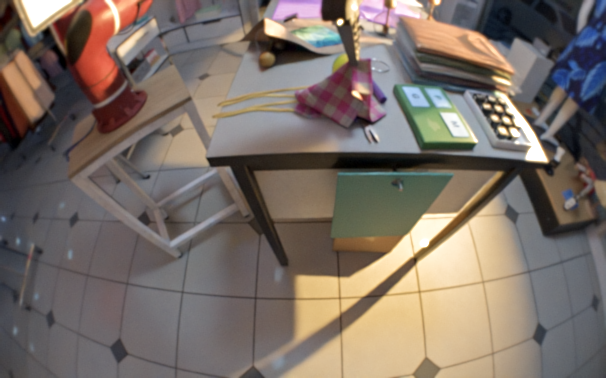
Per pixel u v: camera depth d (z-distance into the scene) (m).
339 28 0.280
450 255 1.143
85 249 1.176
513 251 1.122
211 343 0.955
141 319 0.989
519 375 0.758
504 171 0.480
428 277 1.093
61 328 0.881
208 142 0.780
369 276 1.113
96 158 0.529
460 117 0.416
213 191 1.378
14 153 1.928
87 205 1.354
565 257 1.055
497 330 0.913
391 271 1.120
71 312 0.950
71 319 0.927
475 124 0.437
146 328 0.967
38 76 1.257
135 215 1.304
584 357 0.670
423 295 1.049
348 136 0.413
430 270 1.110
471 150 0.398
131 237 1.228
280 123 0.434
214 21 2.235
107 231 1.247
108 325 0.948
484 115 0.442
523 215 1.237
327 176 0.547
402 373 0.870
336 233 0.645
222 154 0.400
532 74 1.308
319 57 0.566
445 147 0.391
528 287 1.002
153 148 1.595
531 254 1.100
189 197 1.361
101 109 0.517
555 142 1.264
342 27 0.277
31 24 0.183
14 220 1.289
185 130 1.671
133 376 0.823
